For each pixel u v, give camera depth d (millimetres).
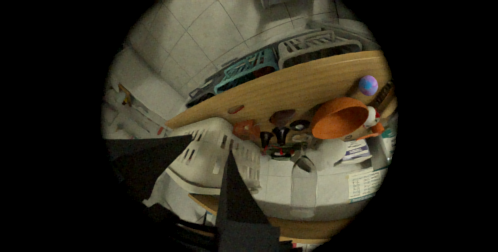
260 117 243
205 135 216
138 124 1132
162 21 506
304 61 395
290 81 145
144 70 899
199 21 582
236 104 215
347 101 102
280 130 266
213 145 203
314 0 324
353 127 140
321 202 274
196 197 417
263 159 564
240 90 181
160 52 820
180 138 76
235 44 768
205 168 168
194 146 206
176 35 672
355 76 100
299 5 399
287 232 182
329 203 250
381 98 96
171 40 712
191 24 598
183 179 146
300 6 404
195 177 148
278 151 364
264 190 443
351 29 161
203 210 490
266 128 286
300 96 166
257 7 479
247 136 260
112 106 715
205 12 517
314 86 141
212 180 169
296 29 517
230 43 764
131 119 1020
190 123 355
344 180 273
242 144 308
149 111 1351
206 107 243
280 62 279
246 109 225
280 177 450
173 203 631
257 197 432
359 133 227
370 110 116
